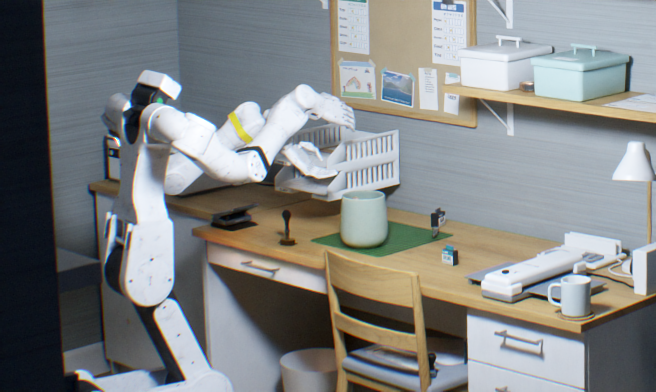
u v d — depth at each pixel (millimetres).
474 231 5436
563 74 4934
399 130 5721
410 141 5694
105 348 6187
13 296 2510
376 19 5721
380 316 5872
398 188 5752
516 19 5349
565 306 4505
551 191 5328
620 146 5139
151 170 4739
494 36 5413
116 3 6181
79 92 6076
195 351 4868
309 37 5956
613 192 5173
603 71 4971
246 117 5101
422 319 4746
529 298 4697
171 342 4817
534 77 5009
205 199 5860
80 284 2802
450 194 5602
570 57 5002
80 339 6140
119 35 6203
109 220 4835
